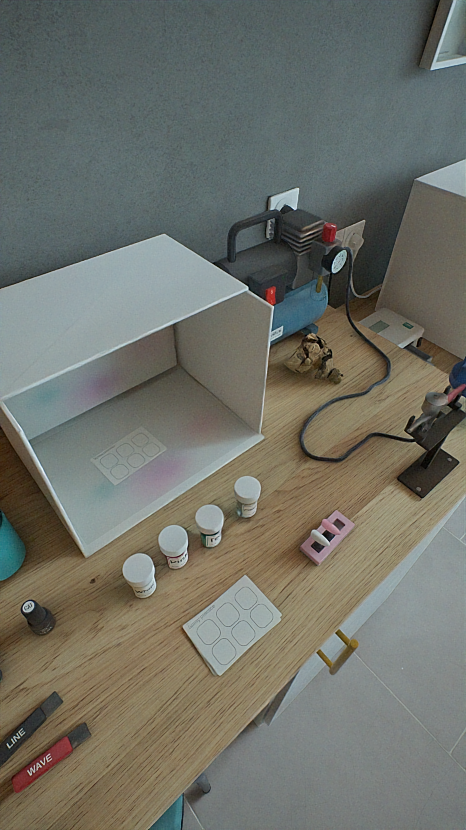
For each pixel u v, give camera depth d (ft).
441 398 2.000
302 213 2.567
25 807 1.412
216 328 2.275
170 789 1.449
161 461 2.329
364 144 3.193
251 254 2.410
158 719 1.578
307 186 3.057
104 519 2.092
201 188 2.500
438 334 3.813
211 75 2.159
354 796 3.818
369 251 4.109
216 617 1.811
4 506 2.147
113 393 2.586
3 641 1.740
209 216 2.652
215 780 3.871
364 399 2.701
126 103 1.979
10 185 1.867
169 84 2.054
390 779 3.901
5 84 1.662
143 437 2.433
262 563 1.980
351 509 2.177
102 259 2.058
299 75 2.491
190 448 2.392
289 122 2.636
